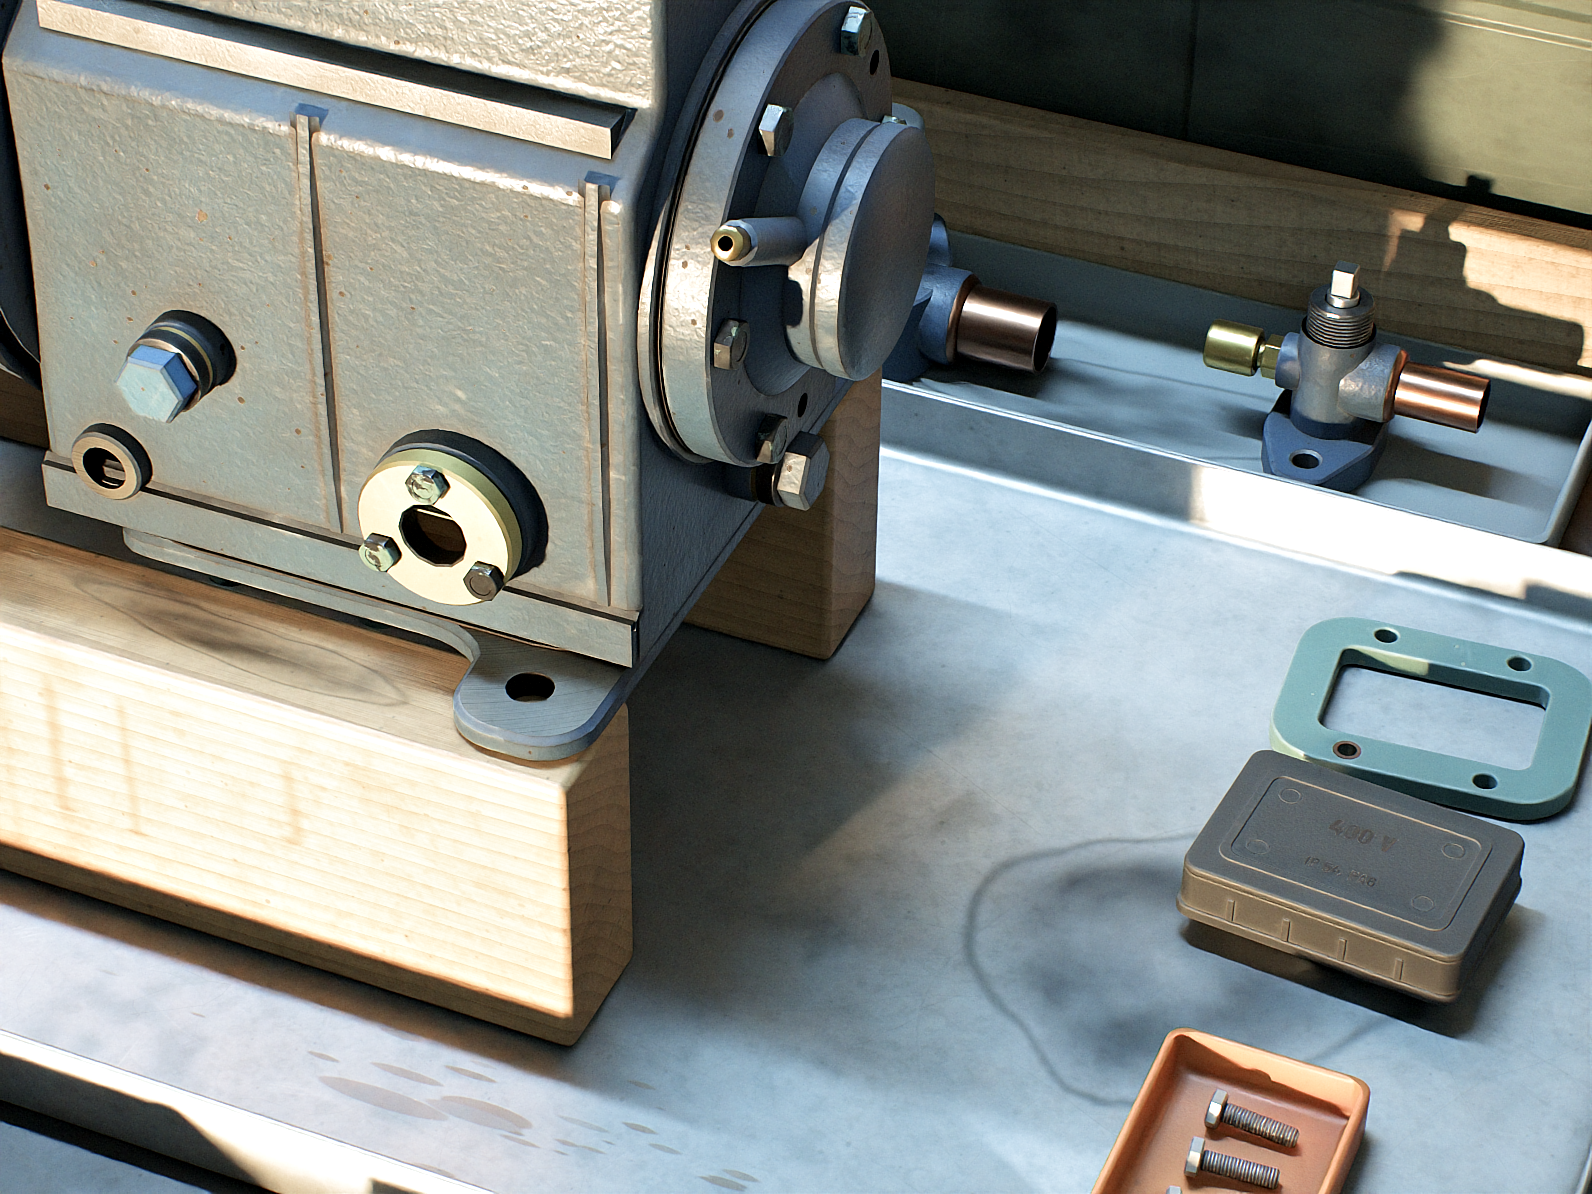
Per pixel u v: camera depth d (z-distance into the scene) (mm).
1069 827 1144
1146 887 1122
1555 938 1107
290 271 997
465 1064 1060
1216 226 1338
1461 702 1194
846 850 1134
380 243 978
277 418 1031
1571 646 1218
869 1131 1041
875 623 1224
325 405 1017
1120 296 1360
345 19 965
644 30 929
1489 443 1309
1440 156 1316
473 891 1039
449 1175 1026
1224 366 1289
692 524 1042
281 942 1087
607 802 1037
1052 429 1267
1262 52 1321
